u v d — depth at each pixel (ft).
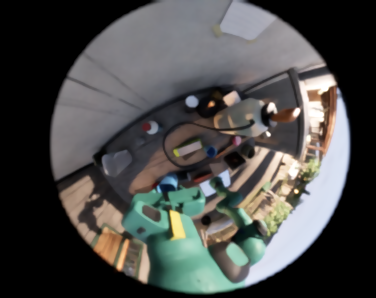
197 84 1.125
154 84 0.661
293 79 0.579
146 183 1.540
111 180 1.240
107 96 0.329
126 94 0.514
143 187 1.538
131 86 0.466
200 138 1.626
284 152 1.760
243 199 7.498
